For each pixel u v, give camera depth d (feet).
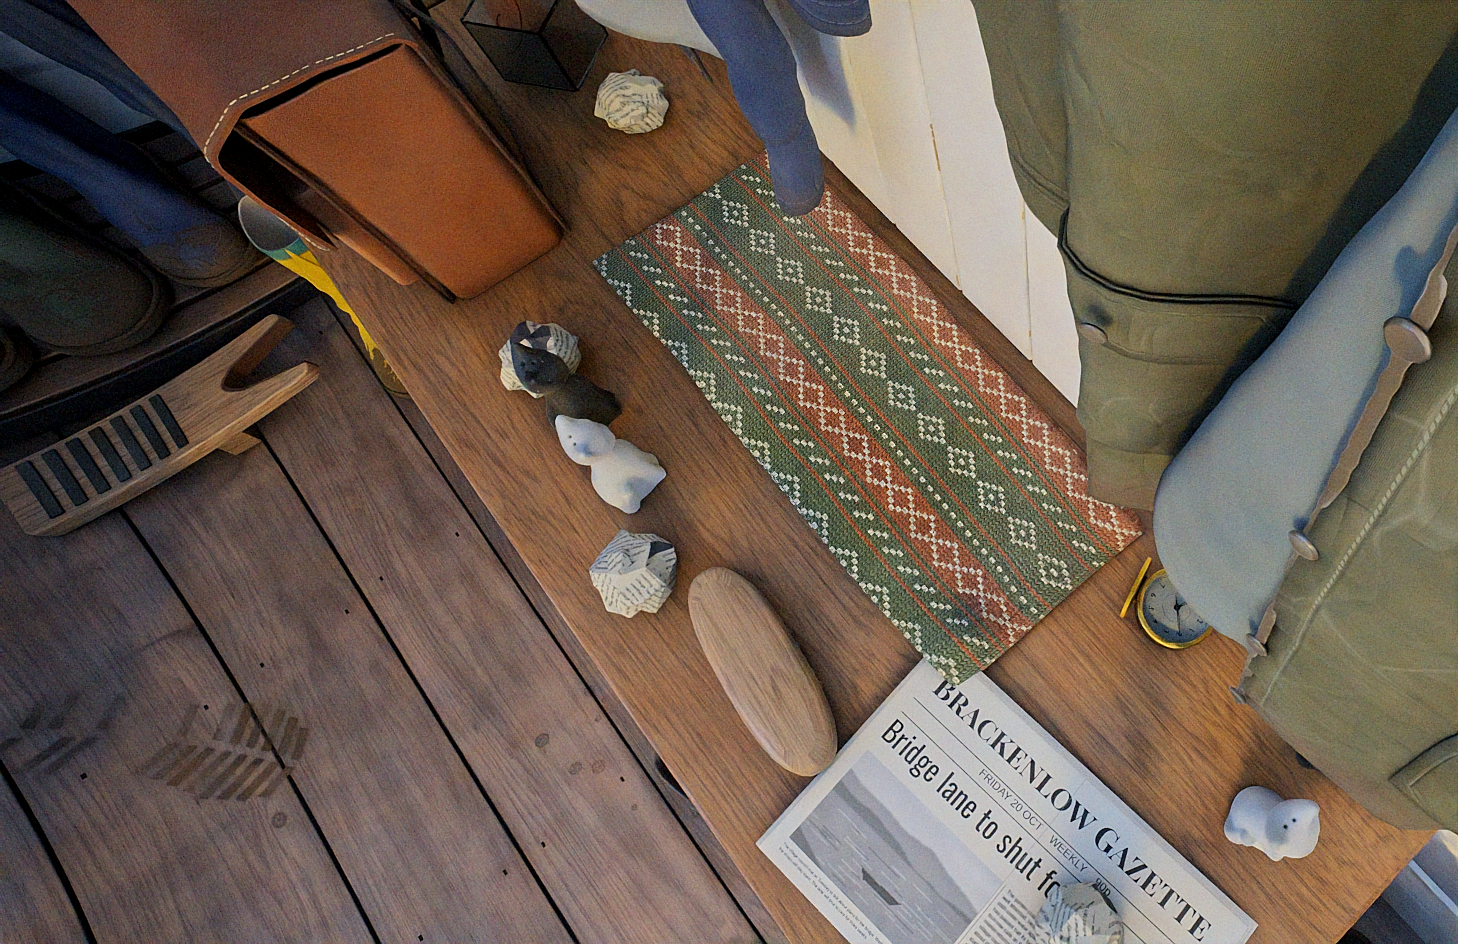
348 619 3.876
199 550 3.998
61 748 3.724
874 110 2.259
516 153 2.910
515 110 2.975
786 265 2.712
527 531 2.445
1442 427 0.764
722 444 2.533
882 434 2.507
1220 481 1.228
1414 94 0.796
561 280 2.734
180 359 4.231
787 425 2.516
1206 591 1.488
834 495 2.437
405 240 2.416
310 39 2.044
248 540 4.011
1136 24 0.705
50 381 4.155
